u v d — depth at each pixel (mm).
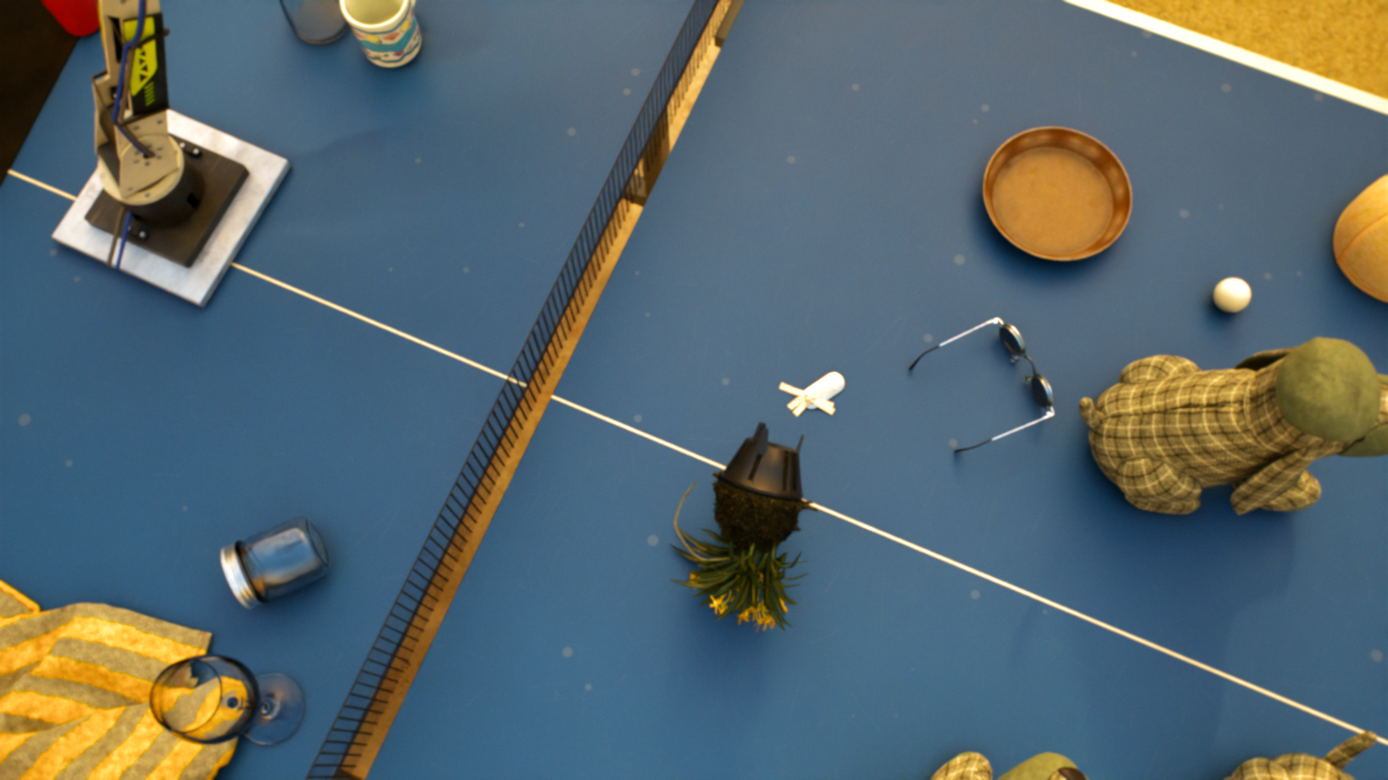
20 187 1460
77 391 1384
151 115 1254
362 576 1320
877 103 1488
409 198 1453
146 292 1419
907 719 1273
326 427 1370
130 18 1141
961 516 1336
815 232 1438
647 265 1426
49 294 1419
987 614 1305
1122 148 1469
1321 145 1469
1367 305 1407
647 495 1345
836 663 1290
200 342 1400
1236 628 1299
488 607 1309
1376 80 2359
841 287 1417
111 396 1382
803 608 1308
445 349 1397
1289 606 1306
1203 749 1263
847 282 1419
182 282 1405
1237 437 1193
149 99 1237
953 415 1371
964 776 1219
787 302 1412
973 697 1279
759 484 1214
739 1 1591
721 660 1292
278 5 1533
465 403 1377
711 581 1245
